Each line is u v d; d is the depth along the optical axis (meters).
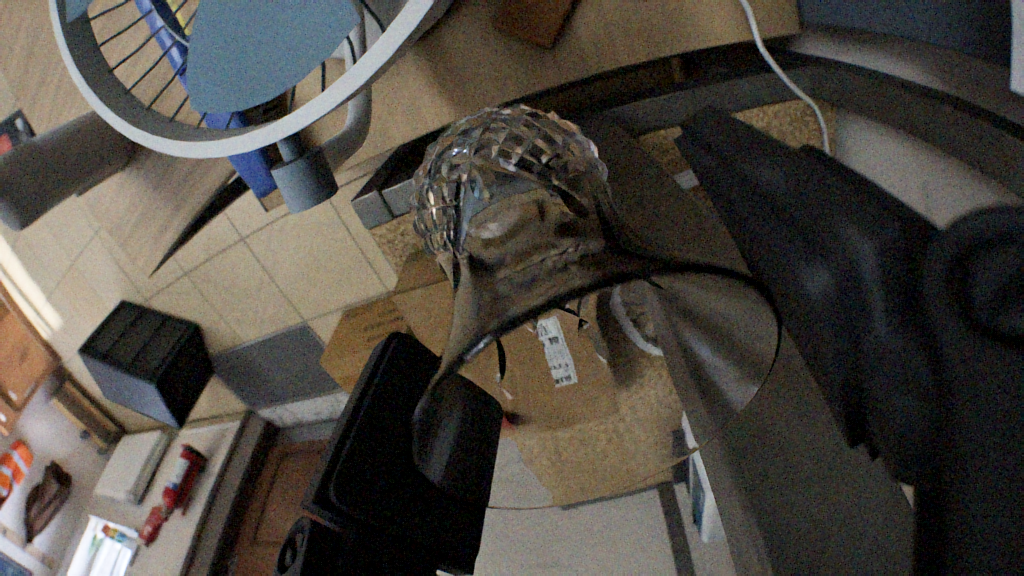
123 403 1.376
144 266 0.464
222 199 0.652
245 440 1.890
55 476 1.540
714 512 0.468
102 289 1.432
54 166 0.222
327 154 0.169
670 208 0.156
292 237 1.332
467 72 0.297
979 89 0.134
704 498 0.463
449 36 0.278
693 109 0.317
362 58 0.122
